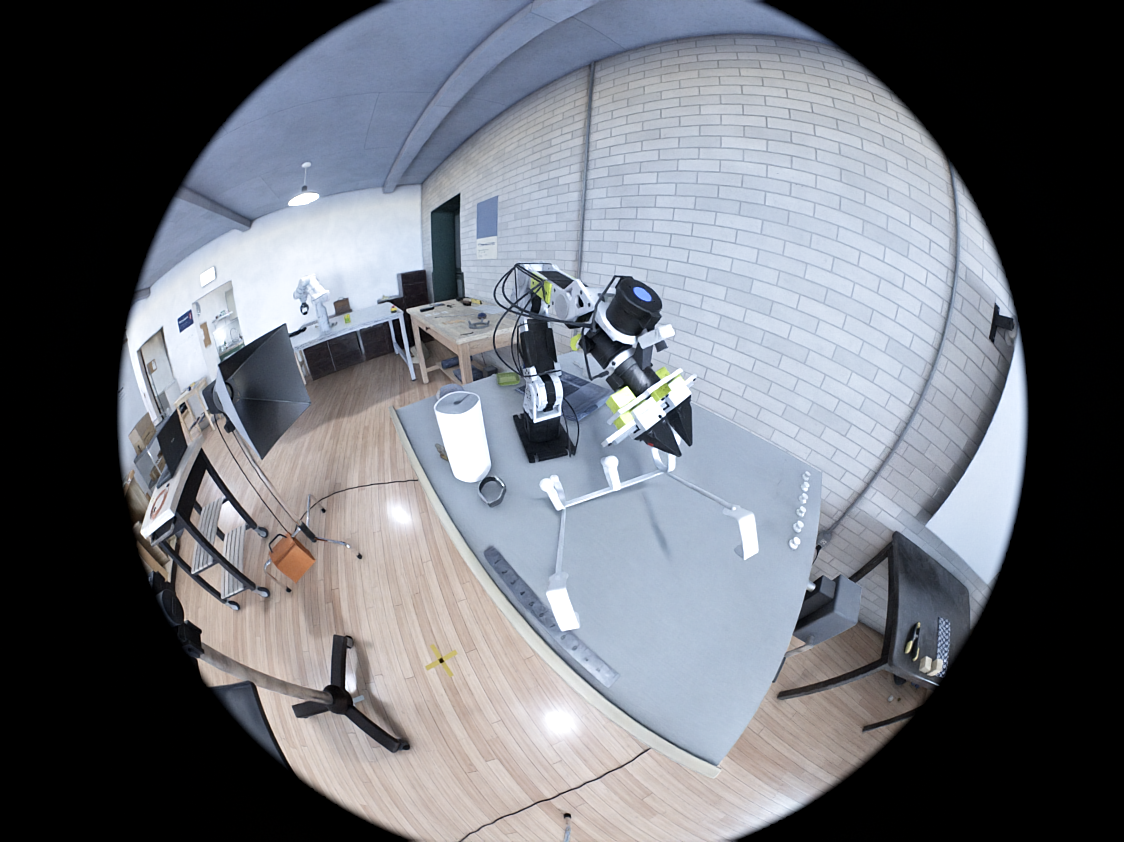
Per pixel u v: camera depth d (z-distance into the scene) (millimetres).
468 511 506
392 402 2457
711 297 1029
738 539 464
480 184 1872
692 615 340
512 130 1323
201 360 1200
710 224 876
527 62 627
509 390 940
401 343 3754
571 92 869
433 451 646
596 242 1344
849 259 512
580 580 404
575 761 425
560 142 1146
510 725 556
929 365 354
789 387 901
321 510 1233
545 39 409
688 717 191
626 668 274
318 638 602
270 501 1146
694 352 1200
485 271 2323
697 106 566
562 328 1835
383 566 1084
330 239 2368
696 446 728
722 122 555
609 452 692
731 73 332
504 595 369
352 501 1389
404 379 2906
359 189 2245
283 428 577
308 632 597
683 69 444
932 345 322
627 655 292
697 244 964
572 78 789
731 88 399
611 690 244
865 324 558
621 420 333
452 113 1139
